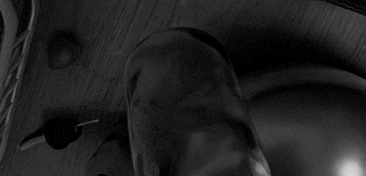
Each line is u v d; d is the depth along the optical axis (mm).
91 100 508
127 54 486
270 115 370
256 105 380
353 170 344
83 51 493
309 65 420
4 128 501
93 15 480
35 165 542
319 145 350
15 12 411
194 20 466
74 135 496
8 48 414
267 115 370
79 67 499
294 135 356
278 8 450
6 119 506
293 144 353
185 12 465
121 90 499
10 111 503
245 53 467
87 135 521
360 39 446
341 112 365
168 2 465
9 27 405
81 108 512
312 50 456
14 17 408
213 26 465
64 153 532
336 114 364
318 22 448
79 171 535
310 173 343
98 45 488
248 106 383
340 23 445
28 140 526
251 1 452
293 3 446
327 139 352
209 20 463
